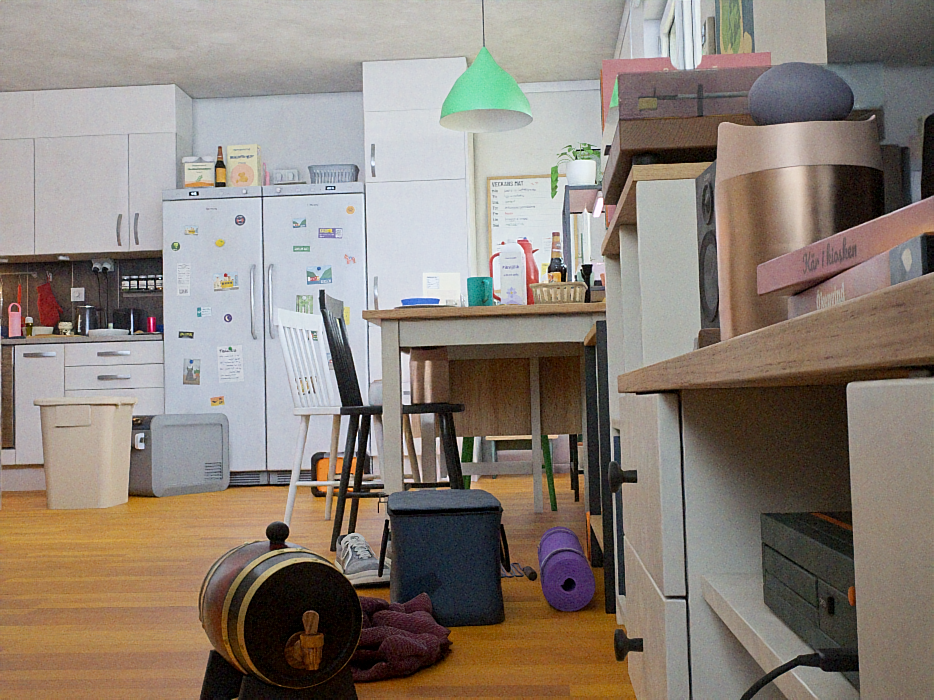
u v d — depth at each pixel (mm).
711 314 1213
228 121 7075
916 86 844
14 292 7104
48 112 6803
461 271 6311
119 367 6419
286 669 1485
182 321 6359
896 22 886
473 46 6198
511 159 6936
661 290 1472
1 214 6788
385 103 6396
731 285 861
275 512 4735
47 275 7054
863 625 328
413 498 2396
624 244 1854
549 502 4856
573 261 6864
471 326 3334
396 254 6342
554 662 1887
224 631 1505
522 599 2495
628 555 1246
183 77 6631
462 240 6320
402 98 6391
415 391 3579
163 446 5749
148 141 6748
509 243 3538
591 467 2951
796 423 882
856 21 994
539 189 6902
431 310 3285
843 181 822
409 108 6385
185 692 1752
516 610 2366
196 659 1982
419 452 6274
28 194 6783
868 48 961
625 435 1236
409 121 6377
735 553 880
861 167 829
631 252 1852
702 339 1002
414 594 2209
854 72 1005
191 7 5482
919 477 276
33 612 2497
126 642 2144
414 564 2209
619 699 1644
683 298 1469
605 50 6332
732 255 860
